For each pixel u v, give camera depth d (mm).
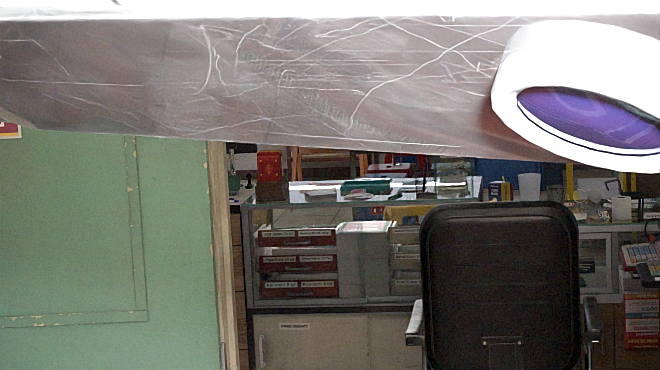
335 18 173
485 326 4436
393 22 169
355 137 210
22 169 2799
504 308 4412
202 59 201
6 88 246
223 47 194
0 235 2818
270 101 208
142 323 2843
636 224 5530
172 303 2837
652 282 4634
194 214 2810
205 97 216
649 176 9707
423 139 202
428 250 4393
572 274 4364
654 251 5343
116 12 197
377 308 5702
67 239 2819
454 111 188
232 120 222
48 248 2822
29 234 2818
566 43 159
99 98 234
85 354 2853
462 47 169
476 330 4443
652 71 158
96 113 242
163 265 2826
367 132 207
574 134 173
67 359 2854
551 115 170
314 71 191
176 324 2843
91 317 2837
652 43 152
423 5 164
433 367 4507
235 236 5729
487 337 4441
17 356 2854
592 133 170
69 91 235
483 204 4358
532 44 162
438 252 4386
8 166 2798
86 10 202
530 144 190
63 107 245
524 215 4326
